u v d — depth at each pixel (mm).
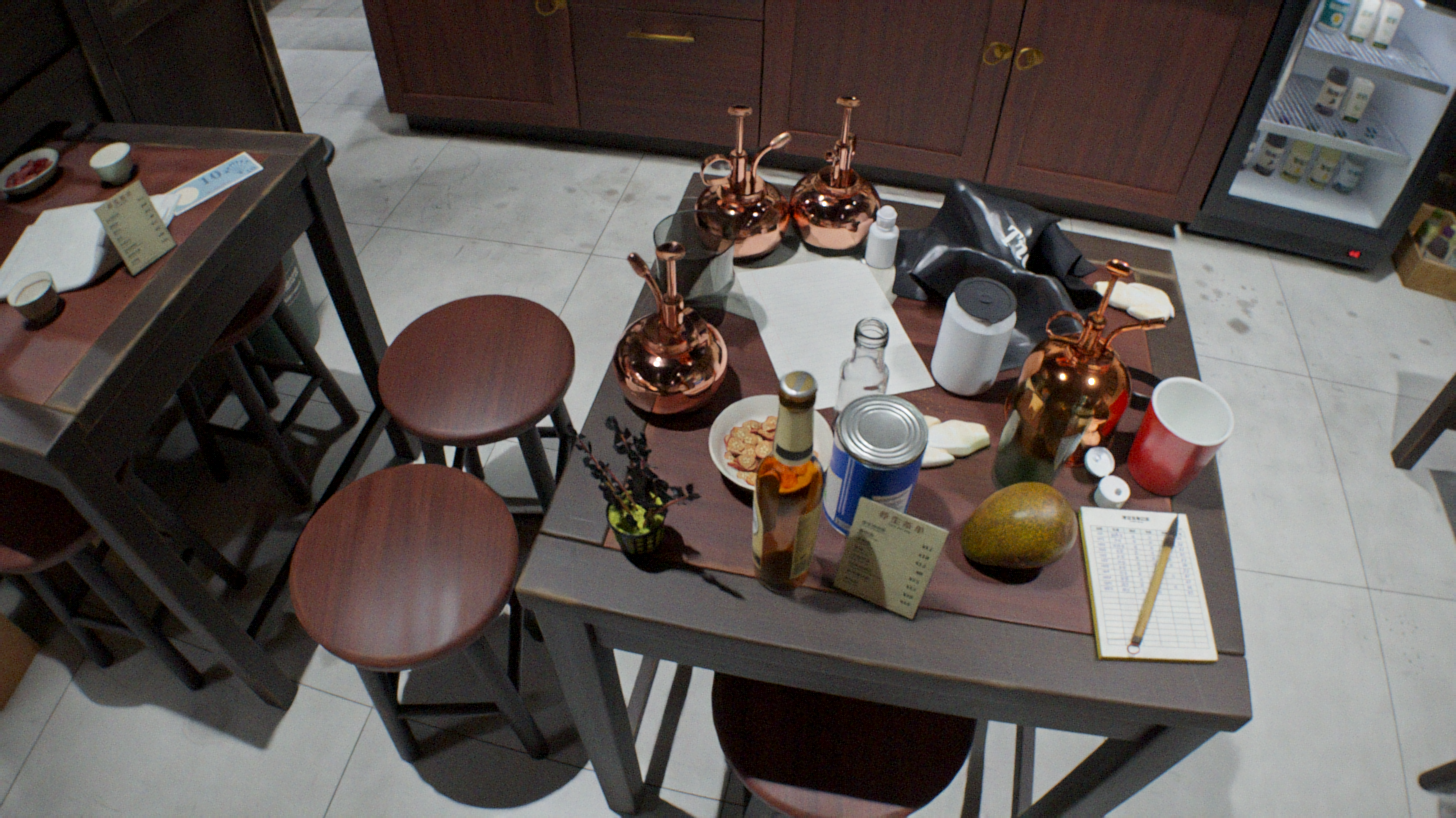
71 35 1363
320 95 2728
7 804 1166
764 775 861
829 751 879
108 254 961
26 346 893
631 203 2270
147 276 975
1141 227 2226
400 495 1098
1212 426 736
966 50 1941
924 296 936
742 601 695
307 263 2118
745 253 954
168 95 1666
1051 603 690
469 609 989
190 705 1325
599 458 792
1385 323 2001
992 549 682
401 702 1355
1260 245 2207
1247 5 1666
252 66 1915
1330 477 1660
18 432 802
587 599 695
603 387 850
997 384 856
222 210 1063
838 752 878
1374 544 1541
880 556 661
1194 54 1789
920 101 2072
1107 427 750
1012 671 649
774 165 2377
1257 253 2182
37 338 902
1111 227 2235
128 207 944
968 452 788
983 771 1281
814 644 669
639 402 800
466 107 2376
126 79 1513
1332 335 1964
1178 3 1714
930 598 696
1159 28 1770
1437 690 1313
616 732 957
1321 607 1451
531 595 700
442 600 996
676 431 815
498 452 1713
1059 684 640
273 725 1313
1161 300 926
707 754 1309
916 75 2023
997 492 700
